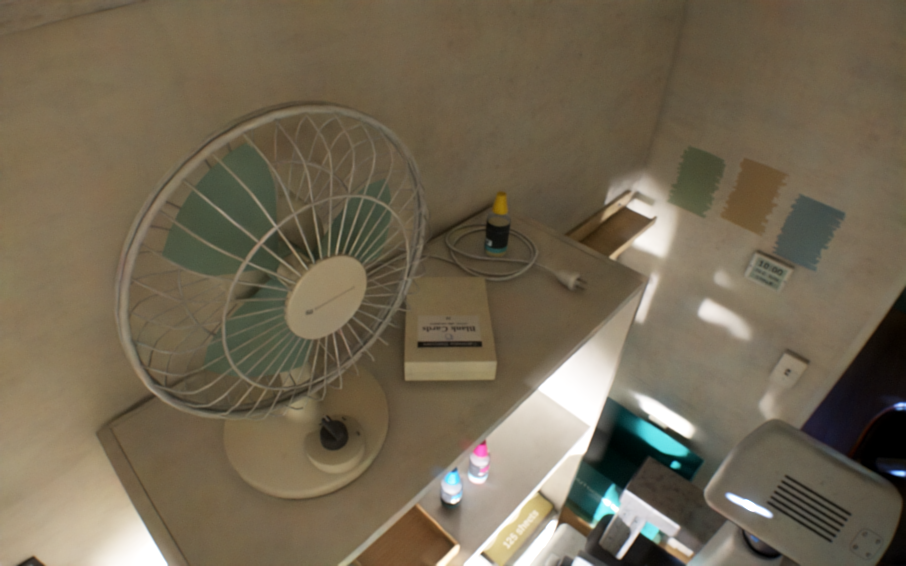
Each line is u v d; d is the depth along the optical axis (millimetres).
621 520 1040
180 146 512
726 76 1242
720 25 1196
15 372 483
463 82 777
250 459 536
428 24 674
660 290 1676
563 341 709
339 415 567
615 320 890
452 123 803
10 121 389
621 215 1497
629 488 988
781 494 576
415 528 887
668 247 1585
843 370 1370
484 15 741
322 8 554
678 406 1832
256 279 420
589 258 858
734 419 1676
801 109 1148
